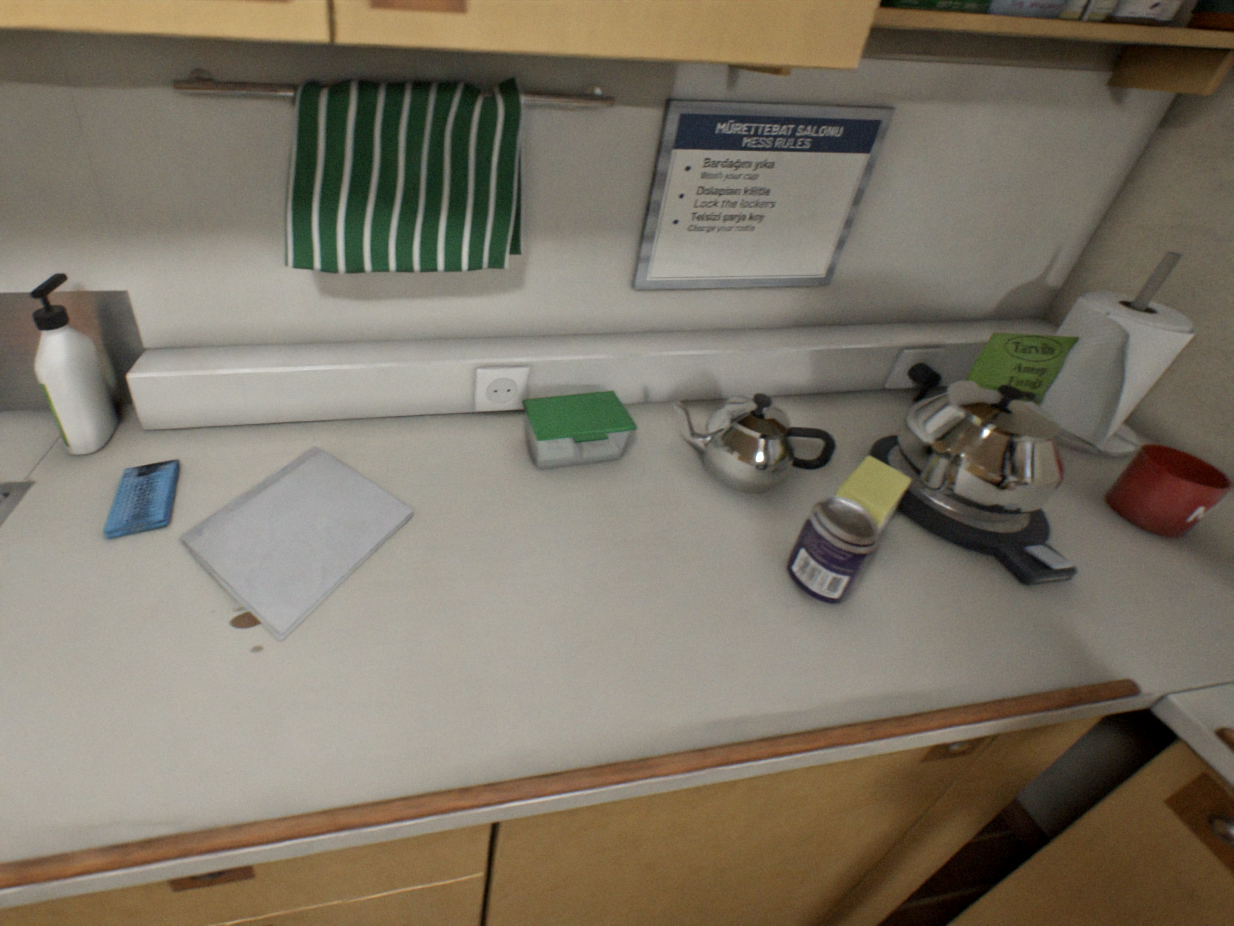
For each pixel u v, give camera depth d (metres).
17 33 0.603
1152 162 0.894
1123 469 0.831
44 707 0.480
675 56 0.412
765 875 0.694
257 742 0.466
